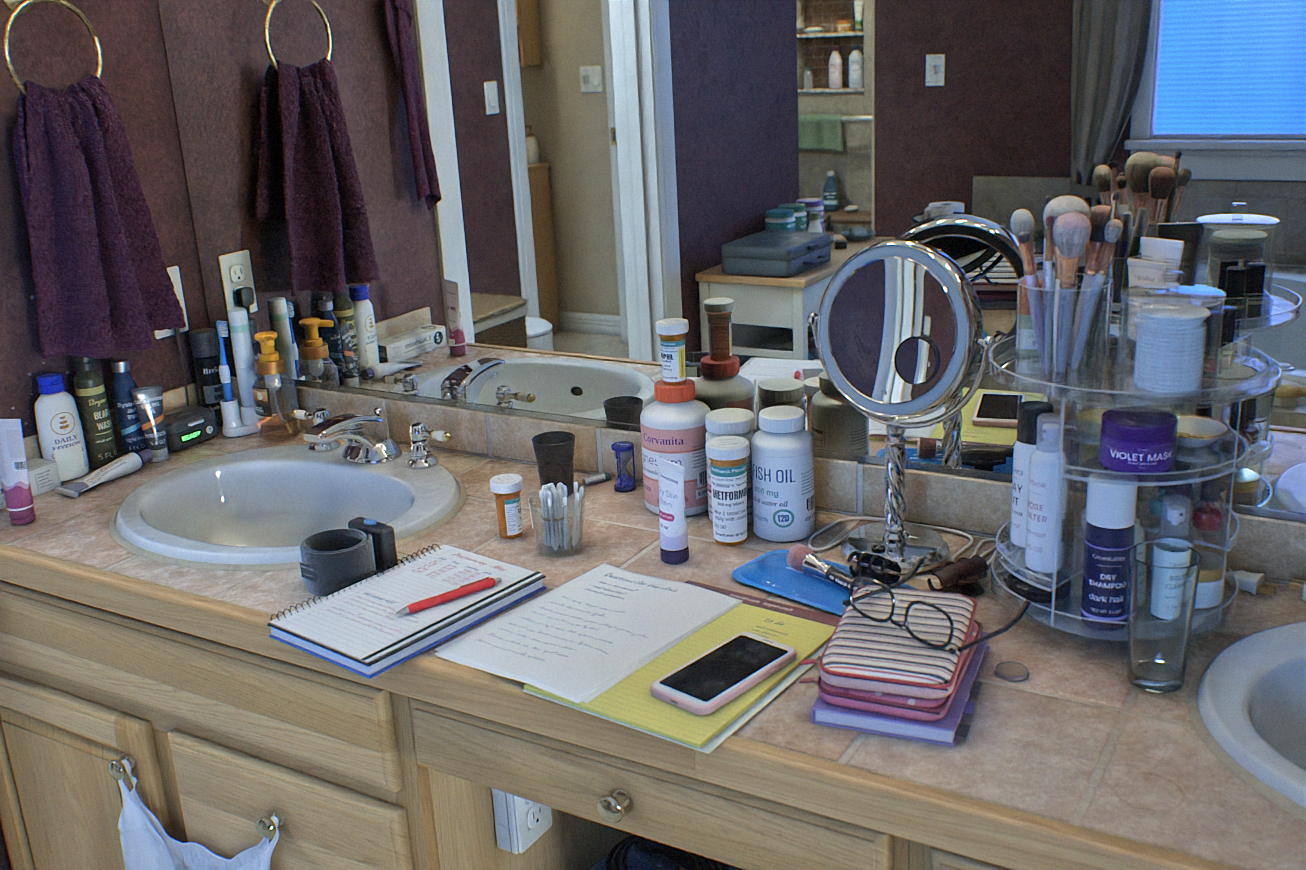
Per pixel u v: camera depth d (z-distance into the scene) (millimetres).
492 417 2010
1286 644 1300
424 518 1758
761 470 1635
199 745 1689
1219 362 1299
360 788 1562
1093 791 1109
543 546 1684
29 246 1990
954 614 1306
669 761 1243
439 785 1538
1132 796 1097
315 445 1924
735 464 1686
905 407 1497
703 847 1276
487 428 2024
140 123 2135
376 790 1547
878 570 1510
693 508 1753
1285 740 1275
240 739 1634
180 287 2236
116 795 1825
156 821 1766
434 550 1637
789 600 1493
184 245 2239
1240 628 1372
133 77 2113
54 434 2006
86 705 1808
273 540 2028
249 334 2195
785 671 1318
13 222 1963
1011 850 1076
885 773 1150
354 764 1524
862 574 1492
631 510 1790
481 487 1910
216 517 2016
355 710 1493
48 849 1975
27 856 2025
